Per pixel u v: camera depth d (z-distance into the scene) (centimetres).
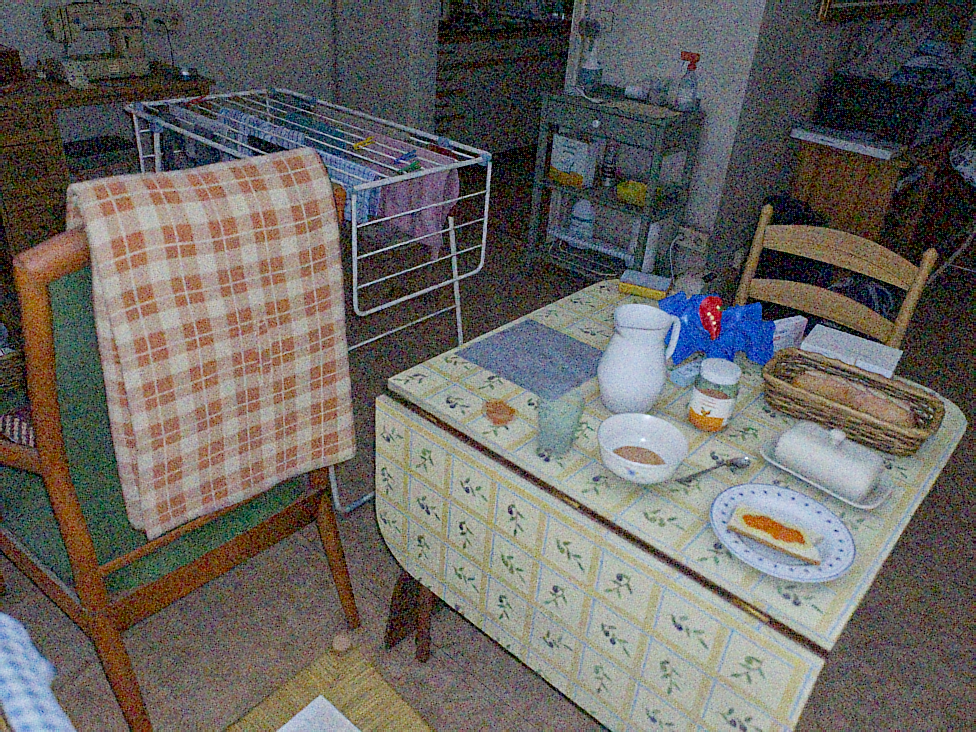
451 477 128.5
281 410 128.9
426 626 167.7
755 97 311.9
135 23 332.4
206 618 180.0
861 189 345.7
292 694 114.9
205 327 111.9
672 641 106.7
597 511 112.0
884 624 194.1
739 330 147.0
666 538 105.7
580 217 360.4
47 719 60.6
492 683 170.4
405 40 414.0
